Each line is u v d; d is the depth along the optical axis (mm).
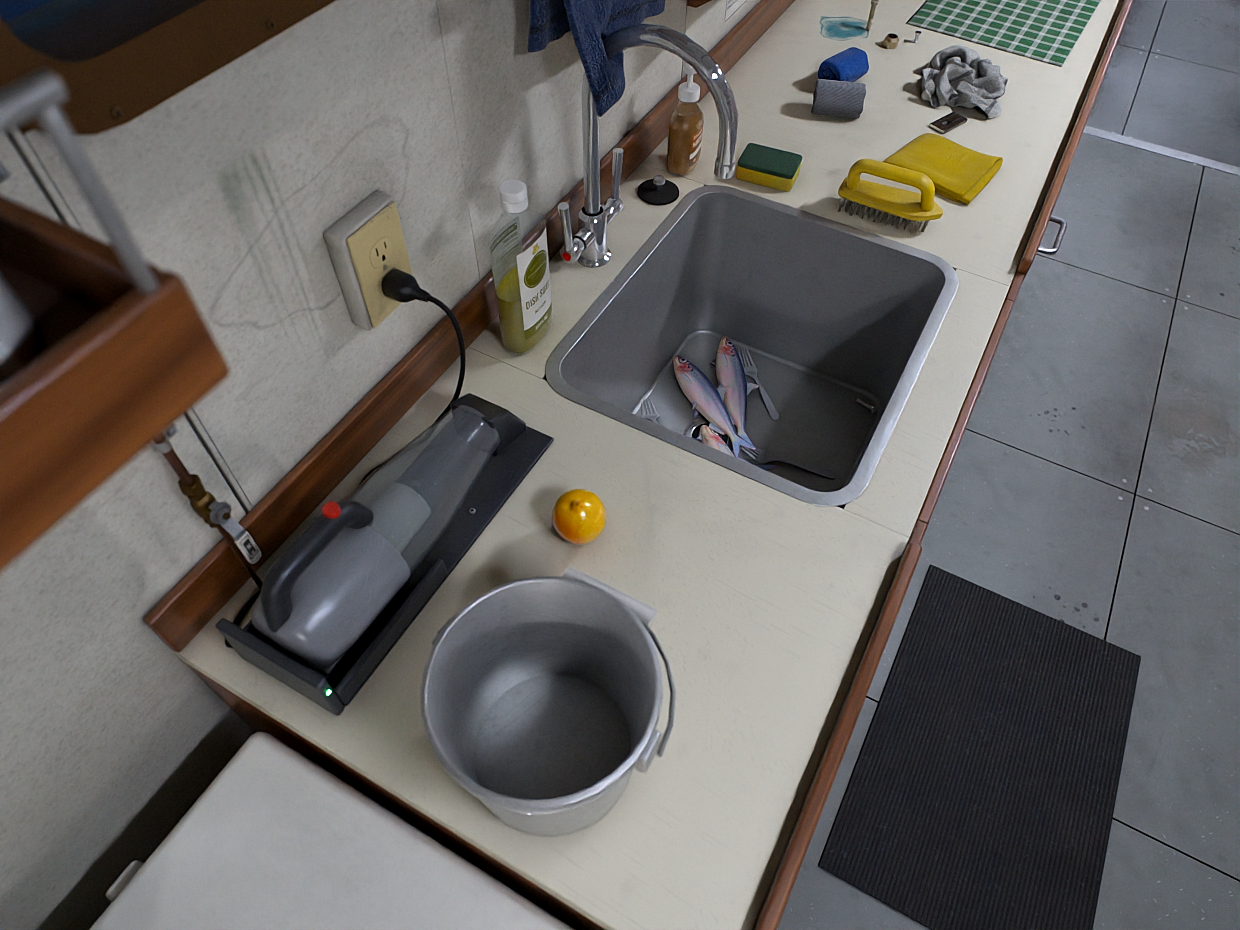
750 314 1488
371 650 816
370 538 810
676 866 735
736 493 981
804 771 787
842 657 858
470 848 797
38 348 361
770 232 1349
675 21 1314
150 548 771
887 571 921
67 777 794
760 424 1431
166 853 779
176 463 712
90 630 746
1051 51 1641
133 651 805
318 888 763
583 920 763
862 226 1295
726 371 1460
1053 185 1332
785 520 959
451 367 1096
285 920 747
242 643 777
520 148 1060
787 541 942
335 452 944
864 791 1644
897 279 1294
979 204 1336
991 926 1505
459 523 941
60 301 379
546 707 815
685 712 820
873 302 1344
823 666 852
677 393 1471
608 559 923
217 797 810
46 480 315
